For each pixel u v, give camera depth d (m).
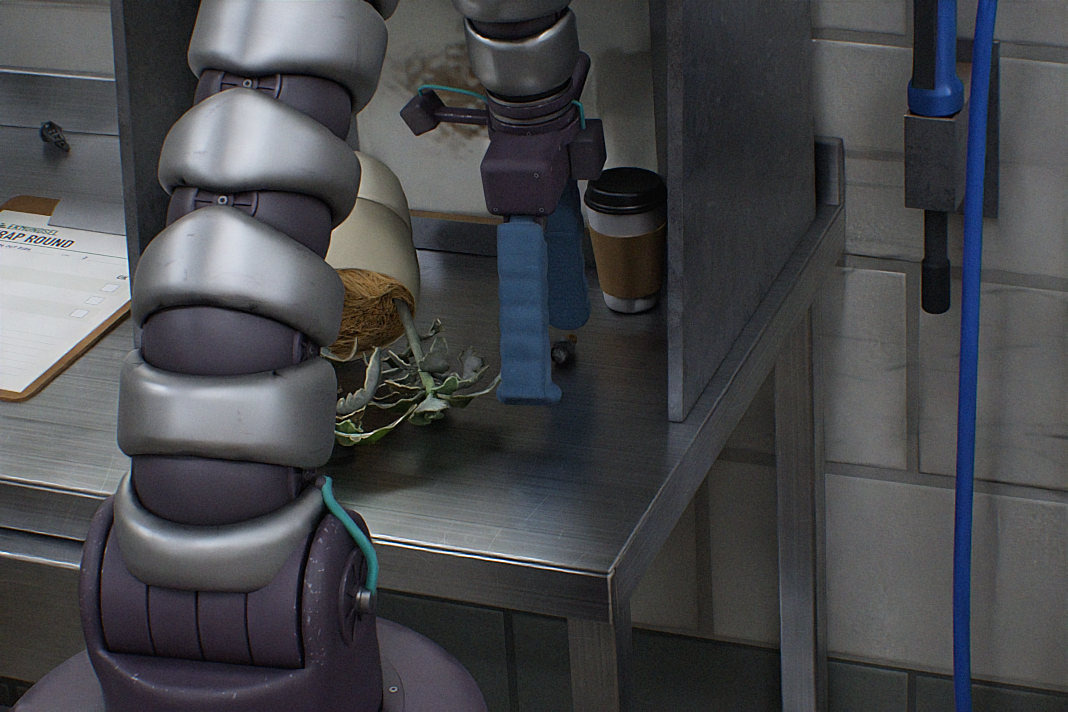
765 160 2.096
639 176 2.106
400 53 2.210
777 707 2.571
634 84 2.144
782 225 2.164
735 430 2.441
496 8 1.847
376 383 1.938
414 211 2.253
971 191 2.100
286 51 1.452
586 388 2.026
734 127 2.007
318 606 1.418
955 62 2.076
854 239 2.305
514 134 1.933
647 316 2.123
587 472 1.917
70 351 2.129
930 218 2.138
